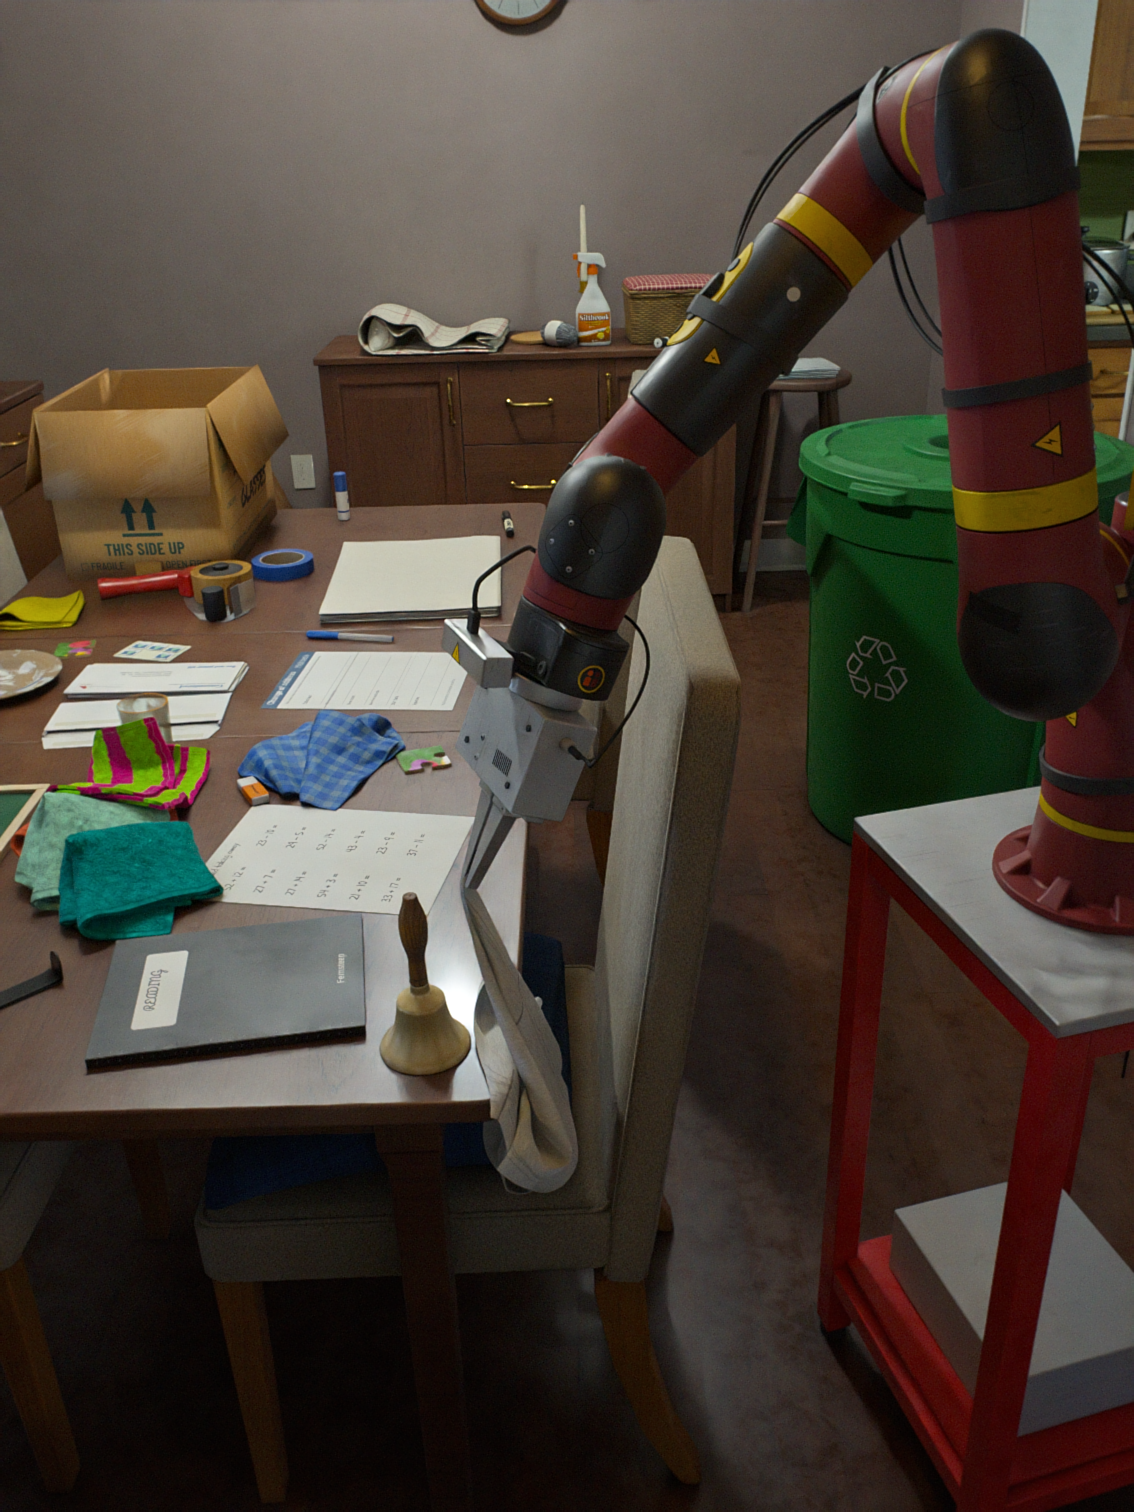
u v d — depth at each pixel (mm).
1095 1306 1528
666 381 1113
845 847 2974
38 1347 1531
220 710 1855
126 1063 1173
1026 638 1020
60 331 4384
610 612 1031
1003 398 952
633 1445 1658
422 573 2347
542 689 1046
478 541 2508
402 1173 1258
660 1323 1823
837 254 1071
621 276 4324
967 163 910
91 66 4040
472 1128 1397
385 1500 1600
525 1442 1665
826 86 4084
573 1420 1691
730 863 2923
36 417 2291
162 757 1660
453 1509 1485
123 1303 1876
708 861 1206
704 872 1211
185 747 1686
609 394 3989
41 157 4151
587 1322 1827
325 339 4403
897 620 2663
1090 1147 2107
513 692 1055
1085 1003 1155
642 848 1293
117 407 2684
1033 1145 1198
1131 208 4248
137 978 1272
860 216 1061
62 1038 1209
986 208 914
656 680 1287
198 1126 1126
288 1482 1624
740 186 4208
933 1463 1512
